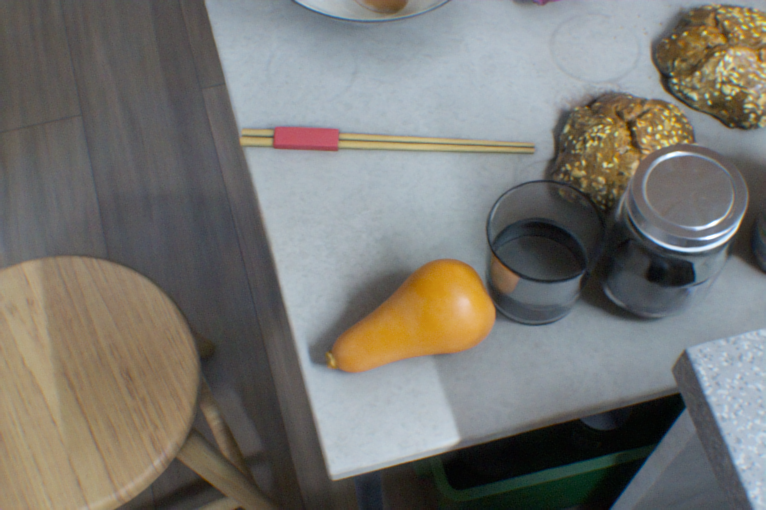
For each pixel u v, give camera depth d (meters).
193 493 1.516
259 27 0.947
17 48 1.853
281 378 1.588
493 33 0.940
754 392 0.618
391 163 0.885
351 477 1.522
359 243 0.854
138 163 1.750
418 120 0.902
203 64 1.833
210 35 1.859
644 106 0.861
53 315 1.150
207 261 1.672
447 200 0.869
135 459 1.079
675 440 0.794
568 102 0.907
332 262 0.847
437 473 1.229
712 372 0.624
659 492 0.921
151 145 1.765
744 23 0.890
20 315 1.150
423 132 0.897
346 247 0.852
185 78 1.821
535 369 0.806
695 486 0.939
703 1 0.951
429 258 0.847
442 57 0.930
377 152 0.890
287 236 0.857
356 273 0.843
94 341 1.137
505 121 0.901
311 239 0.856
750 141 0.889
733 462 0.602
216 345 1.612
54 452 1.085
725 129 0.894
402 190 0.874
